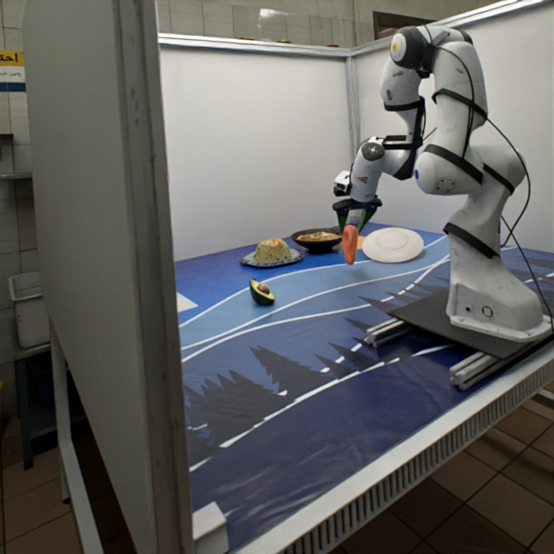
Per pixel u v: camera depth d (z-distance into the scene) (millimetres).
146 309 457
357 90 2325
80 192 684
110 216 515
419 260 1575
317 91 2222
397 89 1211
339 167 2290
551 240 1556
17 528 1407
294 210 2120
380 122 2202
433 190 968
